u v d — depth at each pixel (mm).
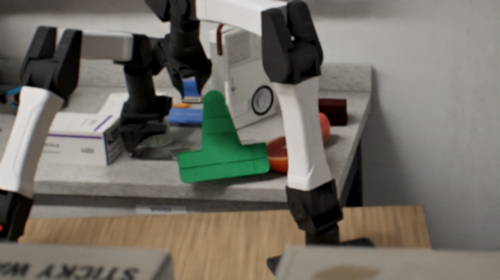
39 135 2032
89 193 2344
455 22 2736
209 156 2292
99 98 2808
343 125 2585
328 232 1997
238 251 2083
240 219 2208
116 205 2365
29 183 2015
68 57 2045
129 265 420
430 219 2940
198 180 2269
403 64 2793
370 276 397
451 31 2745
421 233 2133
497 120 2814
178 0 2038
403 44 2773
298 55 1907
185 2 2024
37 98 2027
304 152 1955
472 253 411
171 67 2155
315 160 1967
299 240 2119
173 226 2186
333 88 2808
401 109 2837
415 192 2917
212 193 2306
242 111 2588
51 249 433
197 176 2273
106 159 2398
